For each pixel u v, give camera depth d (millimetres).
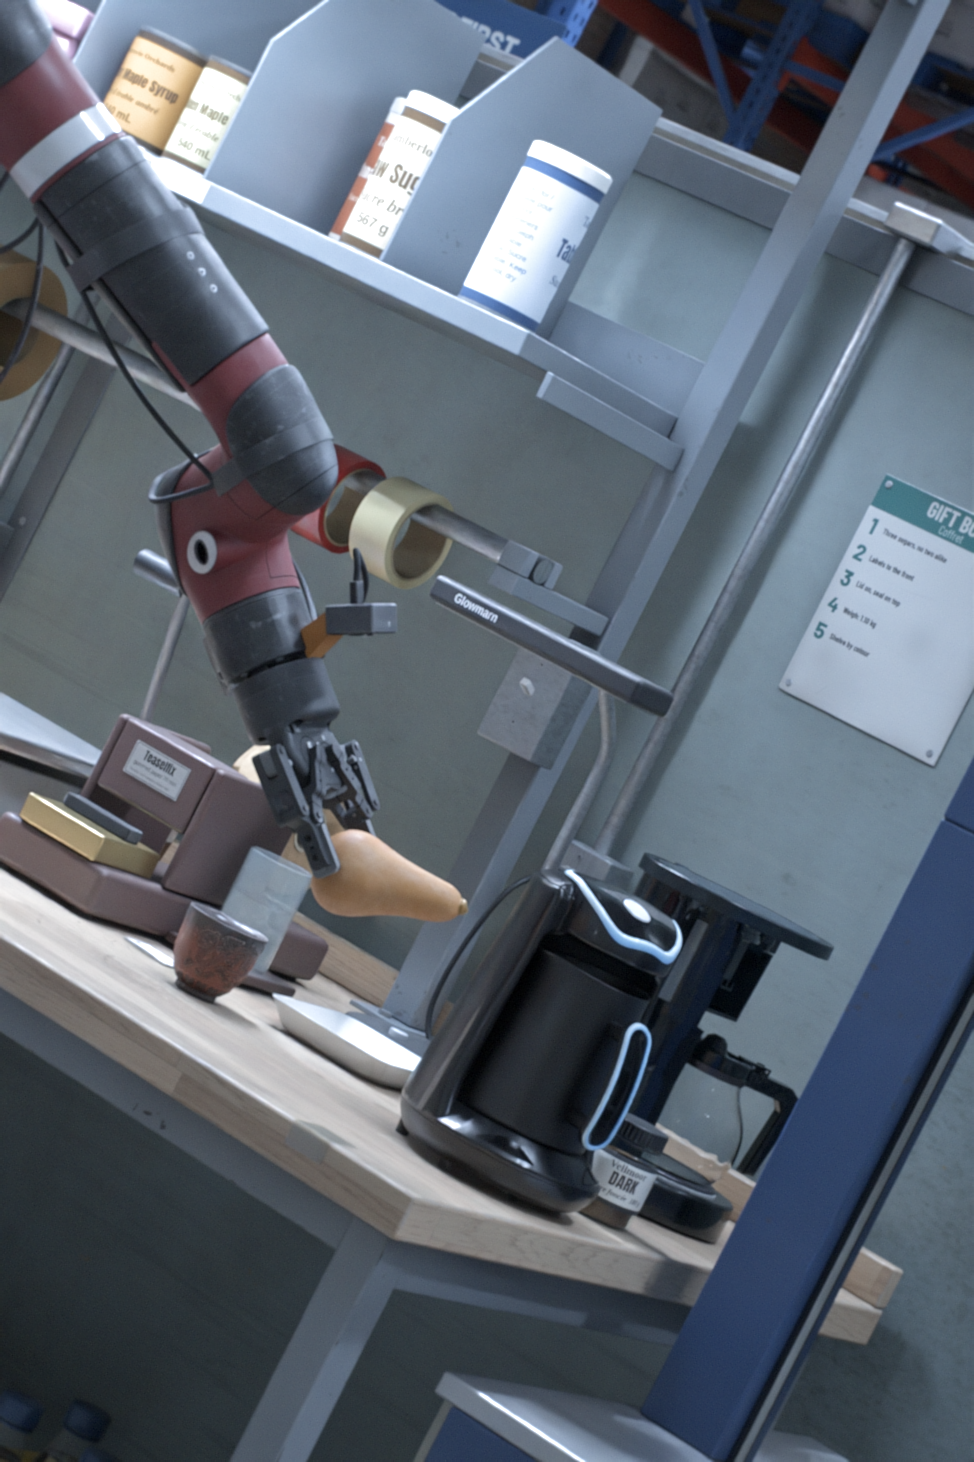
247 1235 4363
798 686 4163
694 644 4239
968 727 4062
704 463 4192
